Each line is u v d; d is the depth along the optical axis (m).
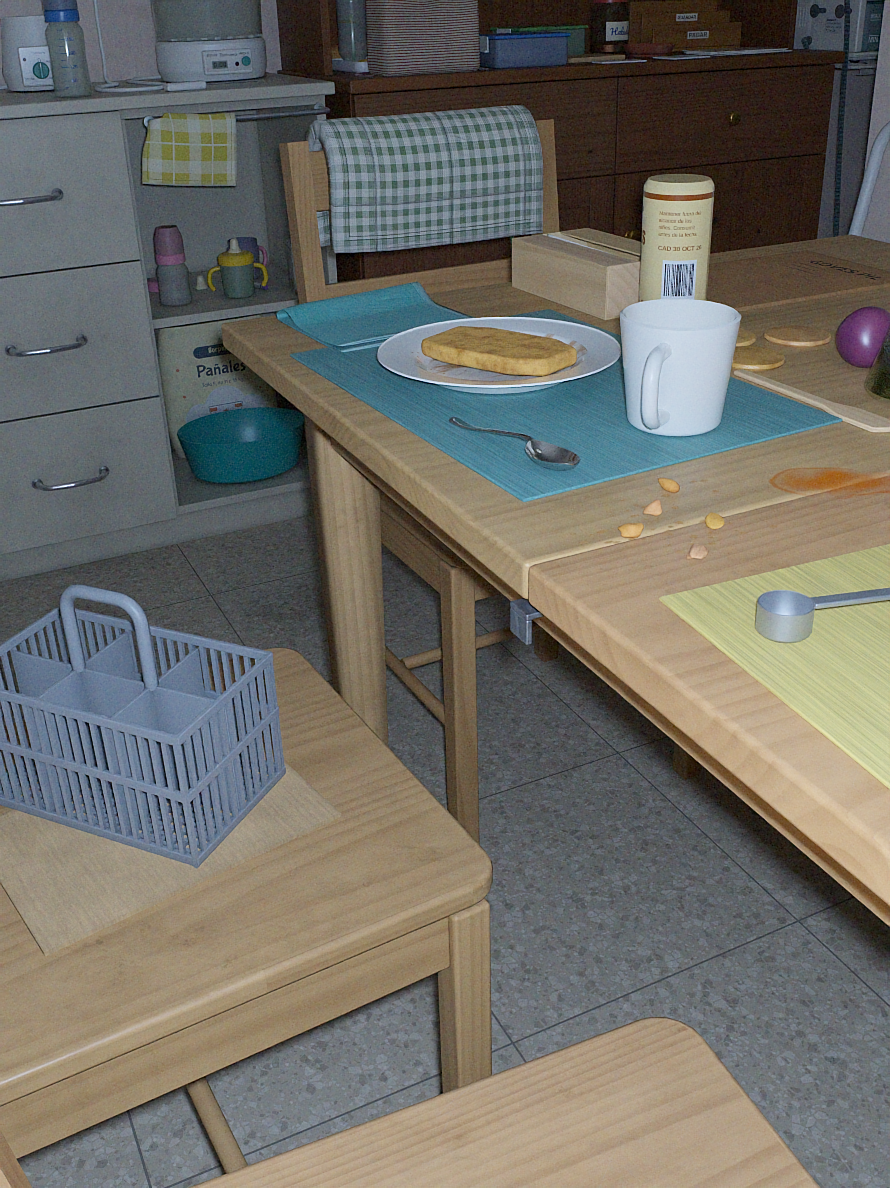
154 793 0.839
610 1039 0.711
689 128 2.572
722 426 0.824
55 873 0.853
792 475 0.747
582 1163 0.636
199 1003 0.748
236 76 2.249
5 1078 0.696
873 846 0.434
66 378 2.183
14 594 2.268
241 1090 1.231
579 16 2.784
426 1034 1.291
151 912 0.820
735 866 1.521
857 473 0.747
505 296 1.188
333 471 1.138
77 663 0.902
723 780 0.640
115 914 0.814
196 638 0.926
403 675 1.575
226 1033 0.778
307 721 1.029
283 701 1.059
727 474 0.751
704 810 1.626
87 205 2.077
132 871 0.853
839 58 2.655
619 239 1.183
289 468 2.553
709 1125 0.655
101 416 2.241
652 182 1.007
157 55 2.265
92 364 2.194
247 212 2.615
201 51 2.206
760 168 2.699
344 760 0.976
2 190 2.006
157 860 0.863
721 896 1.472
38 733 0.866
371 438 0.829
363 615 1.224
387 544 1.507
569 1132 0.654
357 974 0.820
